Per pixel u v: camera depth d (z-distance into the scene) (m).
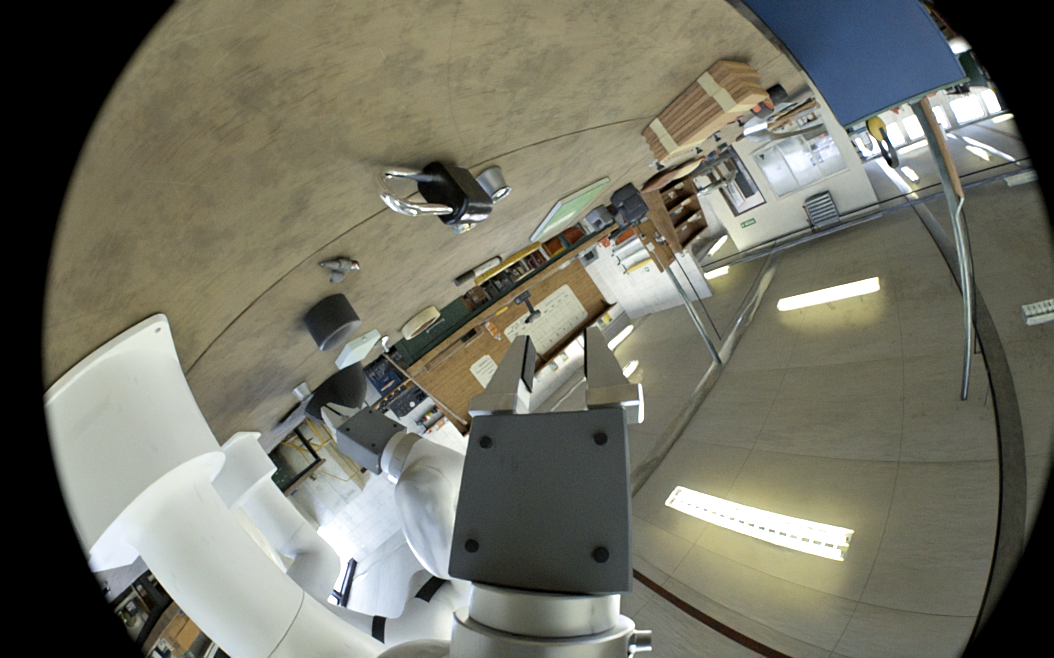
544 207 0.532
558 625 0.074
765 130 1.019
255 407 0.279
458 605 0.353
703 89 0.274
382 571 4.196
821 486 1.513
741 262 6.649
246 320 0.150
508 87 0.149
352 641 0.096
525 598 0.080
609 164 0.501
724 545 1.746
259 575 0.078
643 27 0.133
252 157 0.067
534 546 0.101
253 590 0.067
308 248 0.158
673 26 0.139
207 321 0.109
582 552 0.096
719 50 0.200
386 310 0.435
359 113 0.096
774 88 0.433
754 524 1.594
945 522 0.469
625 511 0.102
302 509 4.619
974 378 0.702
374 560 4.764
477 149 0.205
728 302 5.343
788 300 3.487
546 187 0.419
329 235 0.167
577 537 0.100
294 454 4.497
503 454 0.129
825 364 2.392
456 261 0.481
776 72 0.336
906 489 0.893
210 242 0.077
